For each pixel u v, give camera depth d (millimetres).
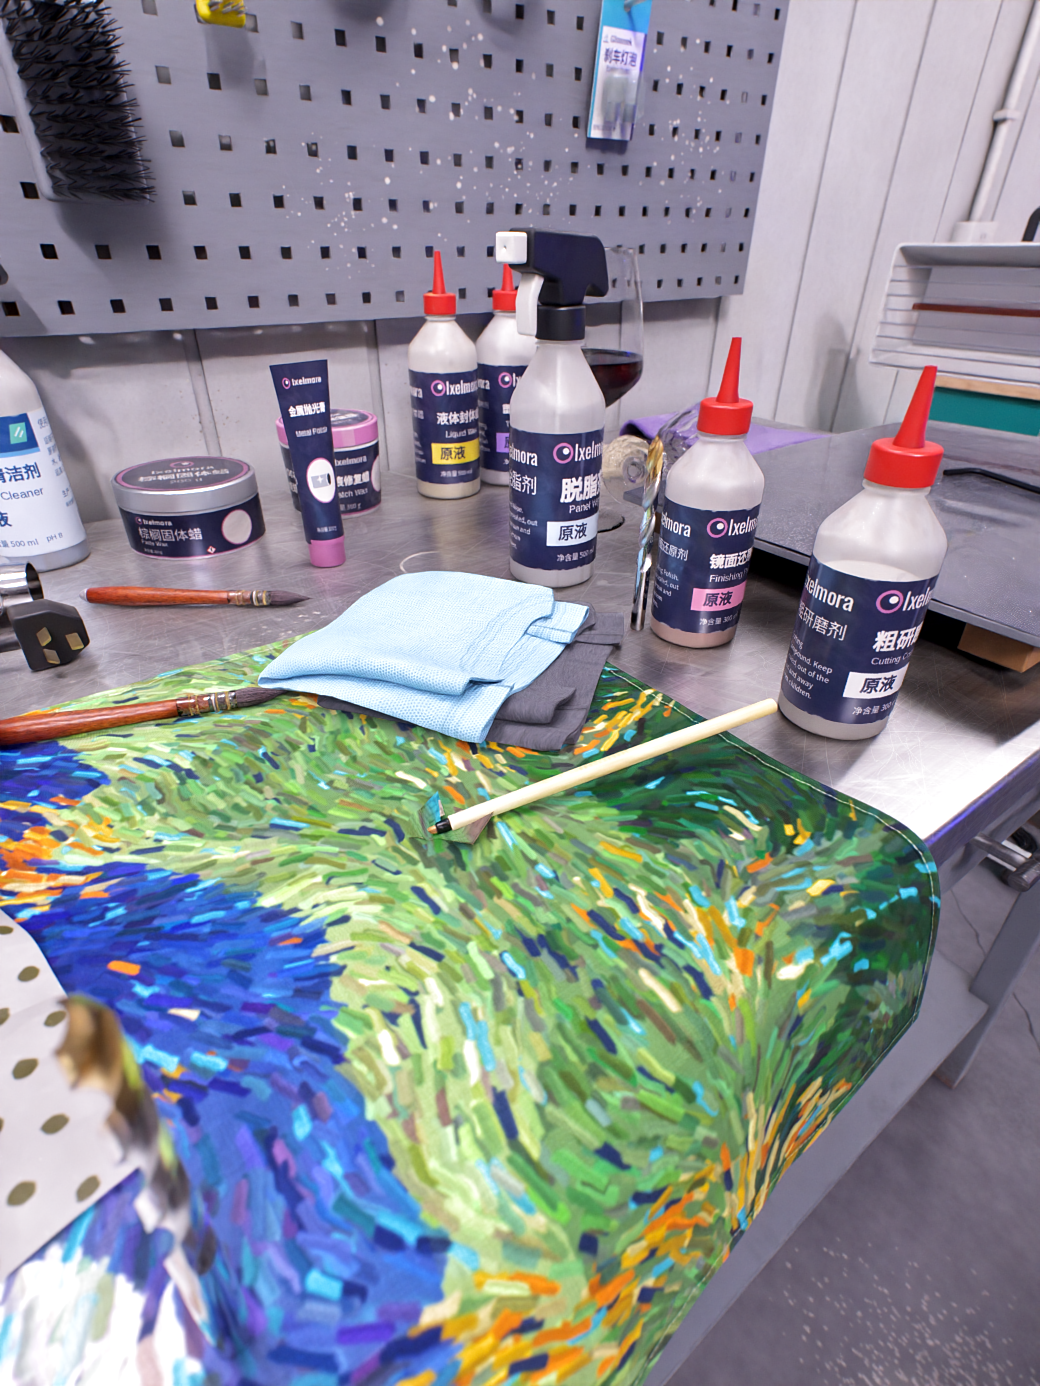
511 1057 244
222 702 417
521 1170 217
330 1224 206
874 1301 931
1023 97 1315
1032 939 971
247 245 653
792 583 587
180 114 590
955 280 1066
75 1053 116
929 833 344
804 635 393
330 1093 238
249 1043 252
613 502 761
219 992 268
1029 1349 898
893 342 1134
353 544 654
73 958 281
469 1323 198
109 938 288
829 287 1223
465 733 386
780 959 282
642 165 858
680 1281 258
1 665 469
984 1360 889
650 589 576
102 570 599
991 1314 924
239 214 640
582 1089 237
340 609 542
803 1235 988
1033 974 1334
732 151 927
